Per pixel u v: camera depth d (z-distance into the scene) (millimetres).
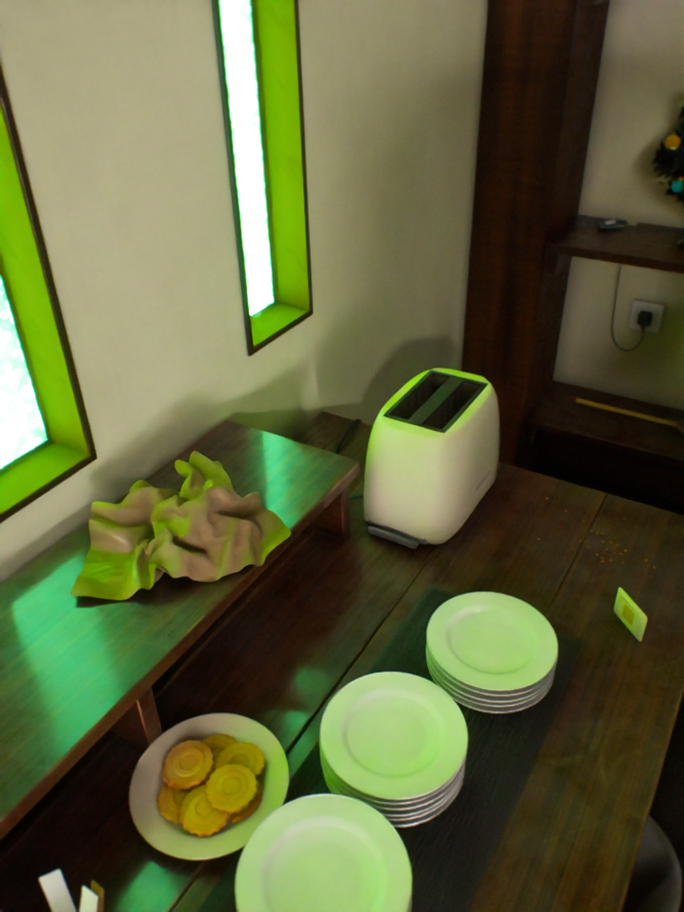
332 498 1057
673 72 1814
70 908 657
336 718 818
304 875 680
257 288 1374
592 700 911
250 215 1299
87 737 734
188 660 978
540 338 2105
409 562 1120
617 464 2393
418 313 1838
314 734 882
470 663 894
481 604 965
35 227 847
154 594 887
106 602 878
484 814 794
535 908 719
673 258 1790
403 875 670
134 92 922
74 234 903
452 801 807
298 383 1442
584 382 2329
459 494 1114
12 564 959
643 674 941
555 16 1638
